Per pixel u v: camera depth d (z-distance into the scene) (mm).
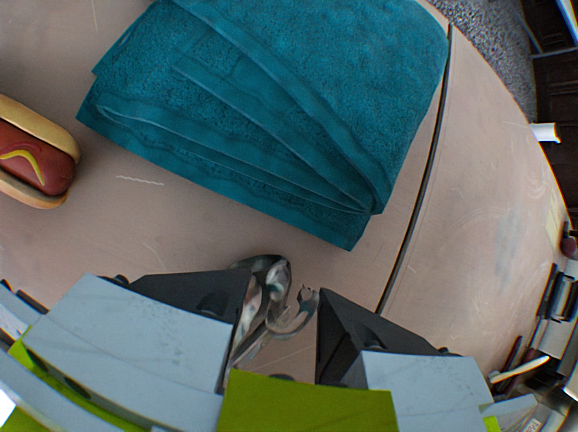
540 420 299
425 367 60
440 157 196
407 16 129
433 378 57
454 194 206
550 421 272
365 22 127
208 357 52
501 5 1419
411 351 70
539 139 1511
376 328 87
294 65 119
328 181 139
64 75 106
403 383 55
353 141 131
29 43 89
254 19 110
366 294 187
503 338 299
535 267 312
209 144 119
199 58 108
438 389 53
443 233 206
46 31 93
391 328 89
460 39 198
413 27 131
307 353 178
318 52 122
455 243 214
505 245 253
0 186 81
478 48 1253
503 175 237
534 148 272
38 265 115
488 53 1300
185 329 56
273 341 169
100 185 126
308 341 177
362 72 131
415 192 191
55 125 94
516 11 1200
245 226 155
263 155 127
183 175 128
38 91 101
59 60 103
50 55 99
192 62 107
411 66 135
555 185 326
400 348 72
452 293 223
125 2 110
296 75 120
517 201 256
